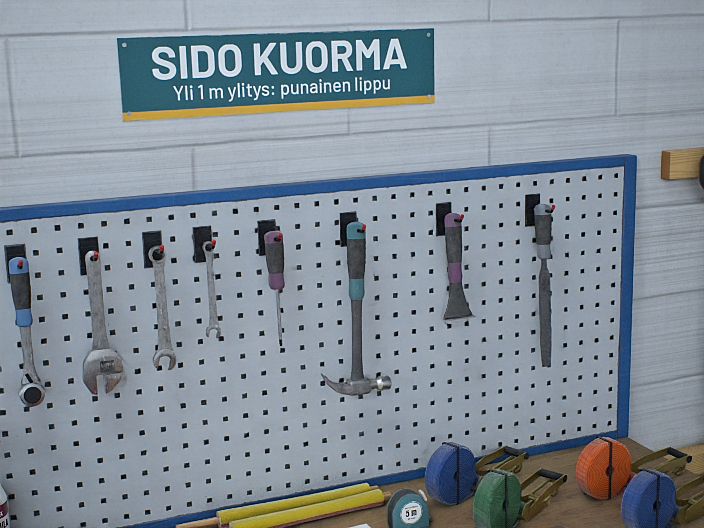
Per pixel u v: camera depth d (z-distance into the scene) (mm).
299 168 2038
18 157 1841
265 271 2014
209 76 1937
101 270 1897
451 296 2111
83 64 1853
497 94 2169
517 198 2192
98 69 1864
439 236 2141
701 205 2419
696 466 2497
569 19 2199
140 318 1940
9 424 1887
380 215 2083
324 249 2051
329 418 2125
